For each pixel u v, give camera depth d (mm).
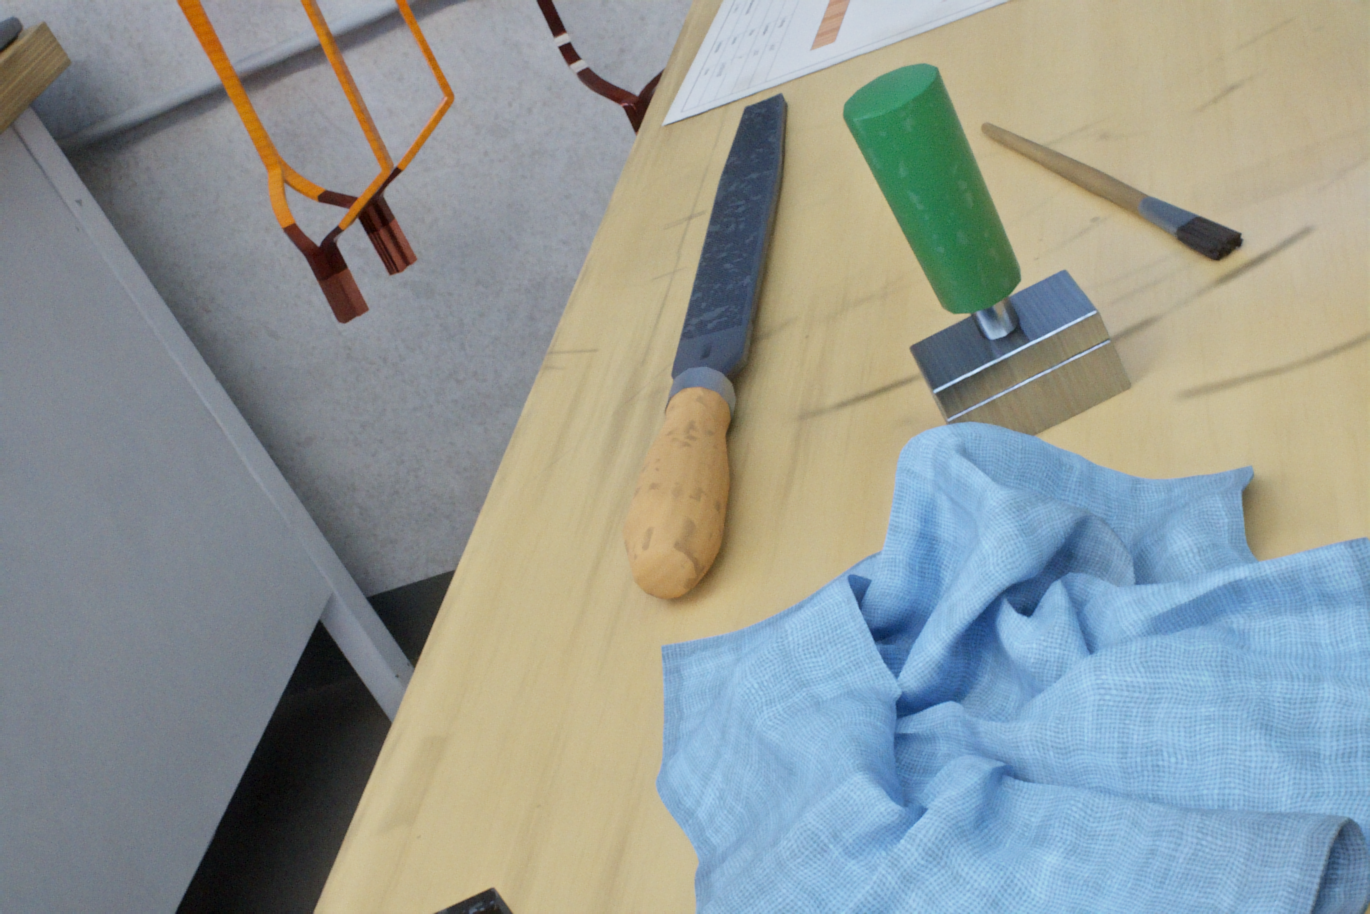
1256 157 655
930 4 903
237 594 2072
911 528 506
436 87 2031
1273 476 516
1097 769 441
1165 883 414
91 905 1755
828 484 612
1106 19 801
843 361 670
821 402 655
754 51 959
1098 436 567
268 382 2262
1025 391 575
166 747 1904
